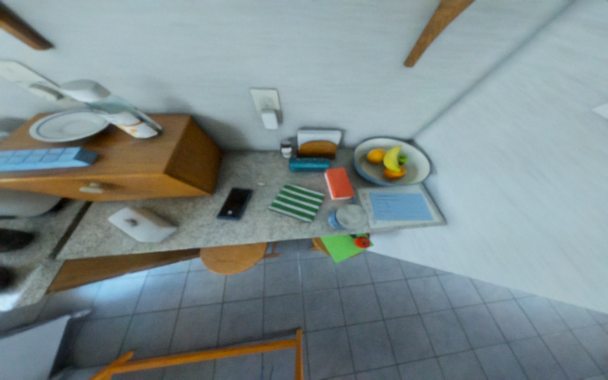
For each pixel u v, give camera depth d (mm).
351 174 541
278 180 505
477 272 408
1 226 375
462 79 353
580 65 237
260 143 532
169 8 209
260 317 976
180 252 733
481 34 269
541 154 283
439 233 508
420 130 534
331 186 471
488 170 363
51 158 254
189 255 788
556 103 262
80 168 274
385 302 1066
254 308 997
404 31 256
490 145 355
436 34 244
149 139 322
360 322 999
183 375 828
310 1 214
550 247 284
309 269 1138
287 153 519
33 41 220
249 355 885
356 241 645
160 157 300
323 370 876
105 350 854
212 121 415
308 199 467
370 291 1094
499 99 332
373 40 265
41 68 265
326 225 437
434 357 939
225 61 277
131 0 200
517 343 1002
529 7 239
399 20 242
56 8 201
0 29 216
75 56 252
